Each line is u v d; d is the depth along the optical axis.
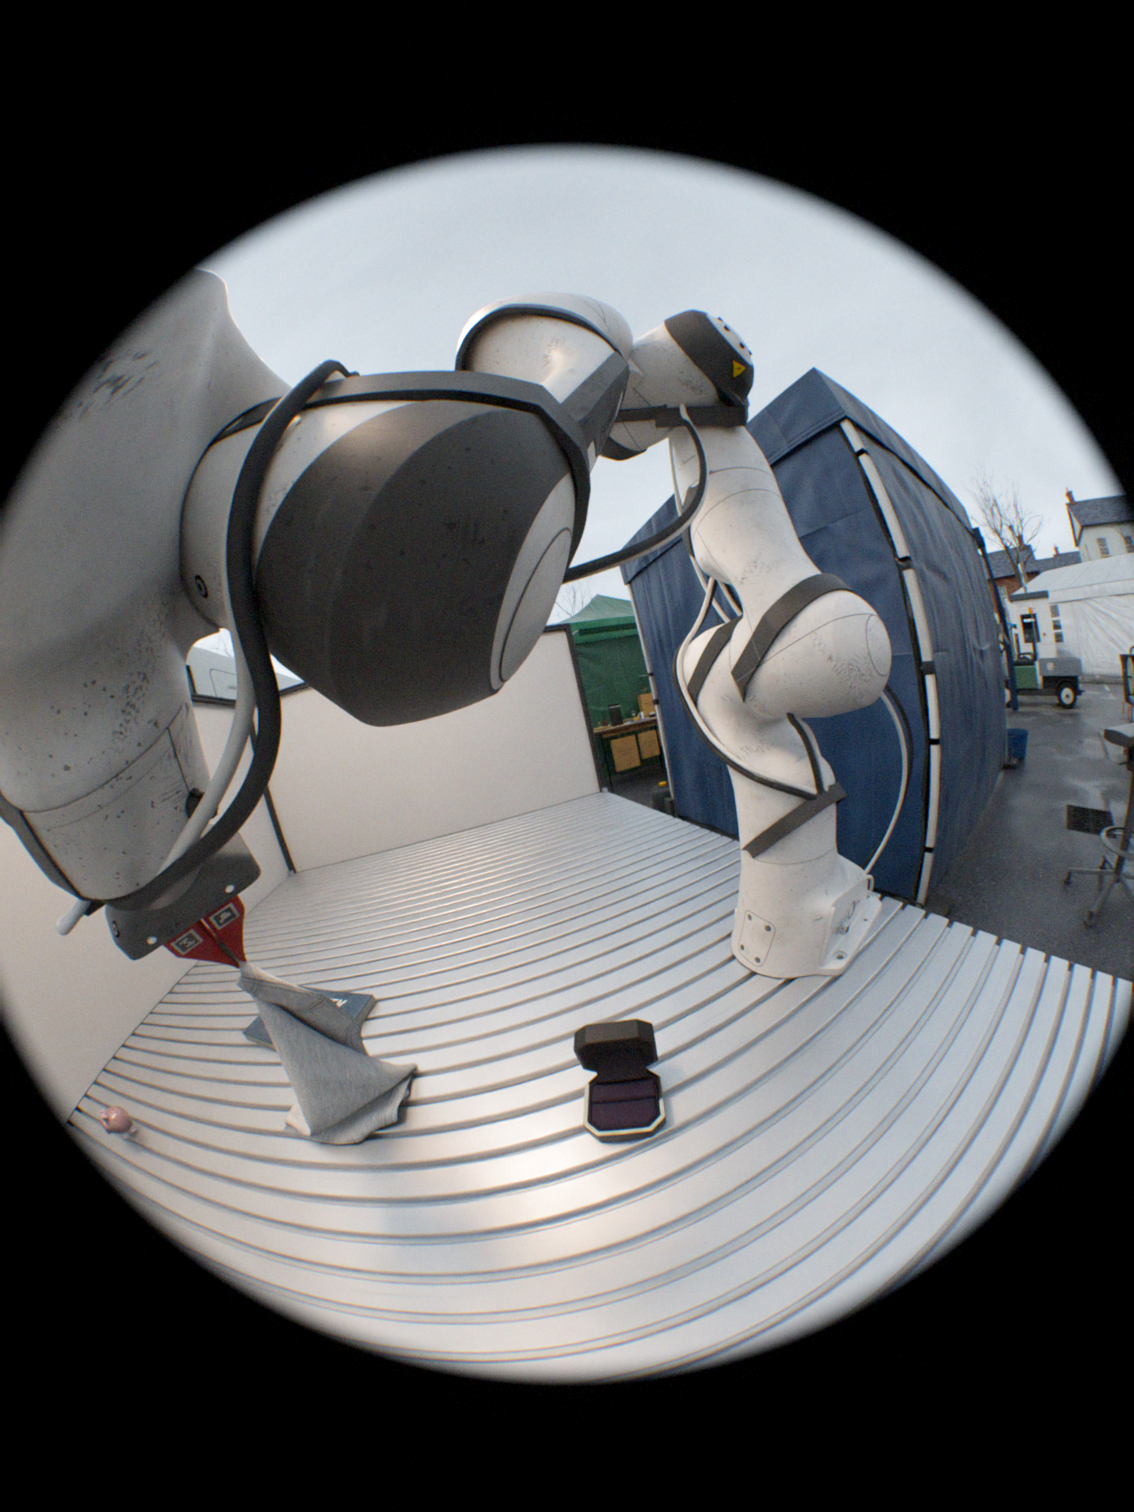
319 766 1.064
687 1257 0.064
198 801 0.080
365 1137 0.175
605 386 0.094
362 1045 0.252
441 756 1.188
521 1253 0.082
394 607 0.058
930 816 0.864
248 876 0.139
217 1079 0.189
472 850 0.989
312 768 1.056
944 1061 0.111
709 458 0.248
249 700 0.066
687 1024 0.288
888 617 0.874
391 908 0.689
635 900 0.557
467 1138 0.191
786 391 0.749
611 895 0.592
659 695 2.606
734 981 0.326
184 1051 0.206
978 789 1.092
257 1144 0.125
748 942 0.343
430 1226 0.098
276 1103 0.188
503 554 0.063
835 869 0.299
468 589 0.063
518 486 0.058
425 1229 0.094
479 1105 0.228
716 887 0.539
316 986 0.419
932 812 0.854
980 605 1.128
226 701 0.813
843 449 0.721
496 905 0.638
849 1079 0.156
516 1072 0.267
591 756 1.344
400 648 0.065
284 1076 0.231
